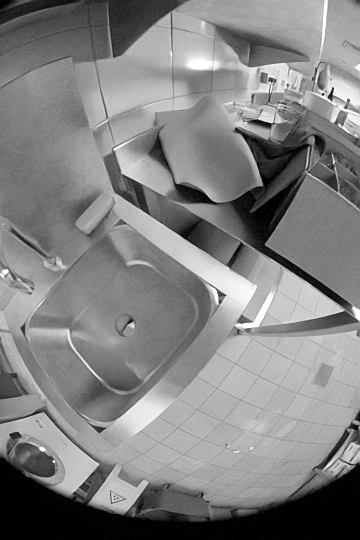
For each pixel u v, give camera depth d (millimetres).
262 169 251
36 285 221
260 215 260
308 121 338
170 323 320
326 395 489
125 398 201
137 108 286
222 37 263
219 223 250
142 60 203
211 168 298
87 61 134
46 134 153
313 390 555
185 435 479
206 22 189
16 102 84
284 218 182
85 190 274
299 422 410
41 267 243
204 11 124
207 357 178
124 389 228
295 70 889
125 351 280
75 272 264
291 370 695
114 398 196
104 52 141
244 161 243
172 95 330
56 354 203
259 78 613
